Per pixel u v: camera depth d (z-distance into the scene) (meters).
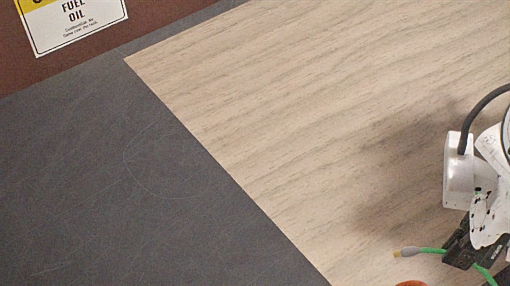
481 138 0.596
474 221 0.695
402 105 1.134
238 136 1.106
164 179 1.054
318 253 0.945
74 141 1.120
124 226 0.996
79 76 1.231
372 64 1.208
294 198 1.013
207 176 1.053
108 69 1.240
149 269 0.944
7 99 1.200
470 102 1.129
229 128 1.120
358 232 0.965
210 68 1.225
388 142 1.079
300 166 1.055
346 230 0.969
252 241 0.966
